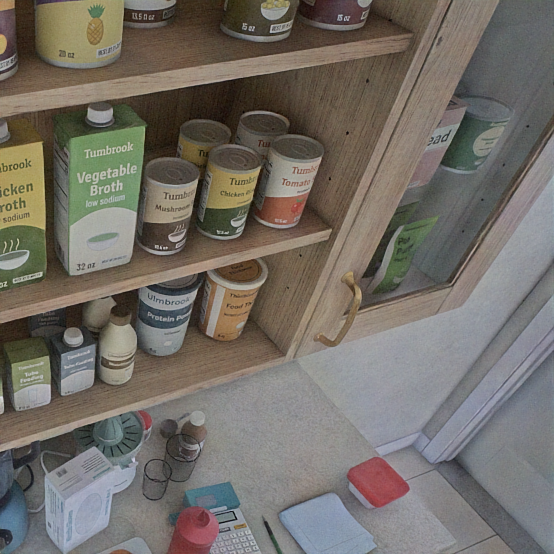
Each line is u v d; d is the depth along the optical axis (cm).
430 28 62.4
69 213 67.8
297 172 76.0
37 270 72.4
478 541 230.2
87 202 67.3
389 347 185.9
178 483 139.2
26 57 57.7
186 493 132.2
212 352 101.1
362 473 135.3
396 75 67.0
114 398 94.1
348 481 140.2
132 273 75.4
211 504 130.4
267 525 131.4
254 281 93.2
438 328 189.2
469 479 248.2
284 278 95.4
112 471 113.3
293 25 64.5
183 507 135.1
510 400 223.0
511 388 217.2
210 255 78.1
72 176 64.2
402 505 136.2
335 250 84.3
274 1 58.4
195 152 78.6
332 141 78.3
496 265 173.4
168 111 92.9
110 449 126.9
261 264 96.0
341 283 91.0
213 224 79.1
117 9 53.8
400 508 135.6
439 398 235.1
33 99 53.1
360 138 74.0
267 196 80.2
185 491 132.5
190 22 64.7
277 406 154.9
